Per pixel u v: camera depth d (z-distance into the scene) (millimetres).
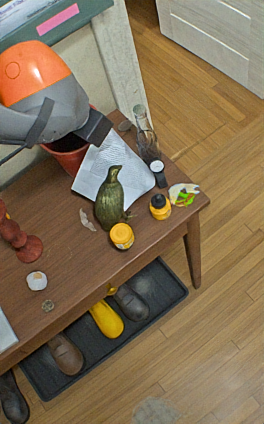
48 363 1746
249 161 2011
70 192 1154
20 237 1021
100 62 1120
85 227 1102
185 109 2201
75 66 1076
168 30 2385
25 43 651
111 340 1749
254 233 1855
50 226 1120
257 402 1547
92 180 1048
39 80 647
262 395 1556
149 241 1057
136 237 1067
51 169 1197
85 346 1755
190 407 1585
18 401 1630
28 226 1130
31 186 1184
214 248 1857
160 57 2393
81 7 854
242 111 2141
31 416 1659
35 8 838
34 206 1154
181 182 1112
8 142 649
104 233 1086
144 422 1585
